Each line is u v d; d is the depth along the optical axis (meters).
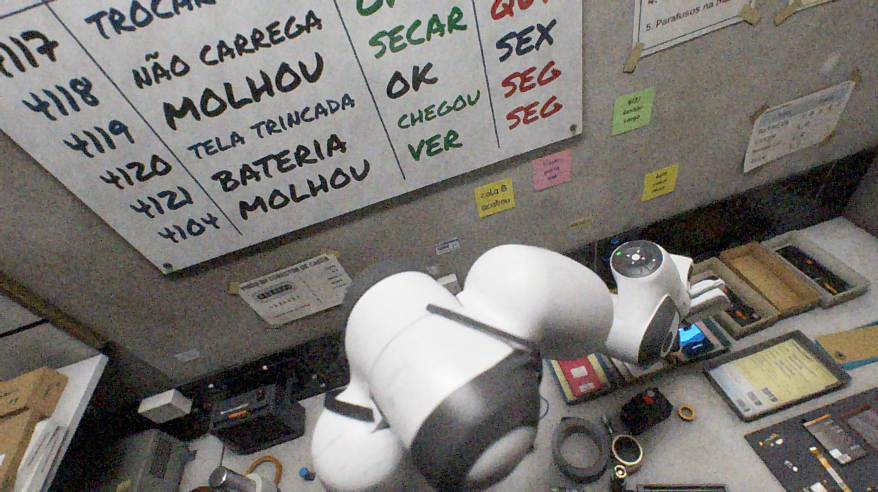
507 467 0.271
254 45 0.520
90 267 0.684
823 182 0.980
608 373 0.919
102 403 0.921
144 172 0.594
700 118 0.772
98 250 0.666
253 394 0.938
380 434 0.332
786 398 0.813
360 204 0.717
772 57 0.719
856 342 0.856
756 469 0.749
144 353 0.846
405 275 0.368
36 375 0.720
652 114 0.740
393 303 0.336
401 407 0.288
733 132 0.815
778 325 0.924
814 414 0.781
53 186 0.584
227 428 0.911
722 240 1.042
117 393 0.911
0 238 0.616
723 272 1.019
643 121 0.745
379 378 0.309
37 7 0.448
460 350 0.296
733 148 0.844
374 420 0.331
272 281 0.794
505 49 0.596
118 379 0.881
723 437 0.796
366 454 0.323
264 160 0.623
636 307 0.562
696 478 0.761
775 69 0.737
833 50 0.739
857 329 0.873
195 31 0.496
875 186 0.983
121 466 0.921
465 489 0.270
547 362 0.991
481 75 0.613
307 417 1.039
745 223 1.016
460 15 0.552
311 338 0.936
